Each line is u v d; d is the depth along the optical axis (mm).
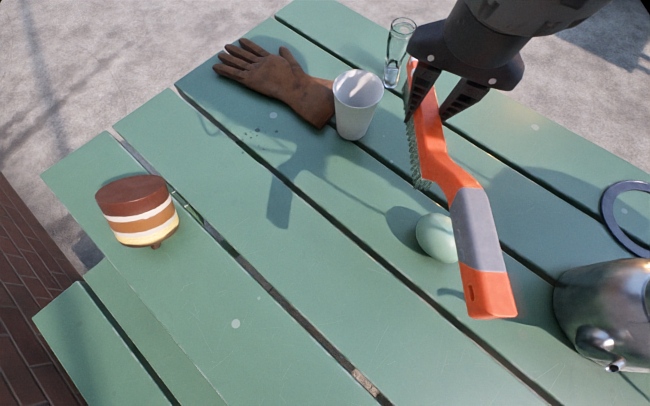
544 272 413
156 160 489
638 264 325
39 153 1352
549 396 358
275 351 373
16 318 720
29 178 1299
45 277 946
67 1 1792
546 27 166
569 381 359
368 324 385
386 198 458
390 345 375
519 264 416
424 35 232
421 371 363
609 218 440
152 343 640
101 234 437
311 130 511
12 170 1316
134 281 409
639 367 310
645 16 1729
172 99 542
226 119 522
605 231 435
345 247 427
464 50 208
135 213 352
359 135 490
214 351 373
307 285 406
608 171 475
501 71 228
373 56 583
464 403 350
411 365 366
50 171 481
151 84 1520
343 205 454
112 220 355
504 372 363
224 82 558
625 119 1410
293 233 436
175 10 1754
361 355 371
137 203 348
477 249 194
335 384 358
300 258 421
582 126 1395
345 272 413
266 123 518
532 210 449
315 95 520
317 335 1039
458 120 518
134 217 354
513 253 429
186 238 434
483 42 196
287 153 493
